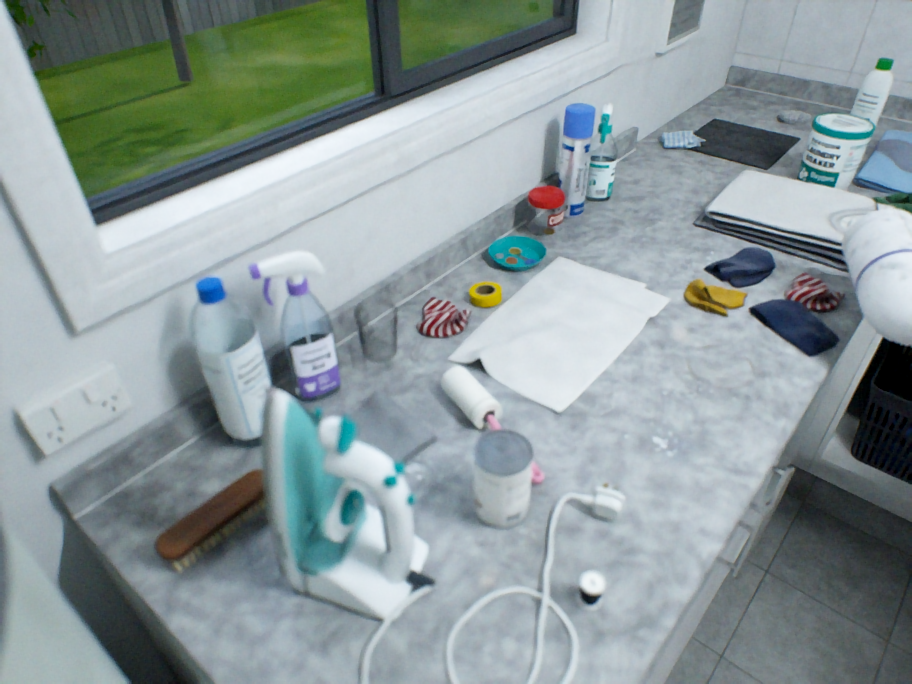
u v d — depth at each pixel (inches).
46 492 33.30
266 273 34.44
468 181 50.27
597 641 28.55
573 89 56.58
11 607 15.05
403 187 44.80
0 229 26.82
